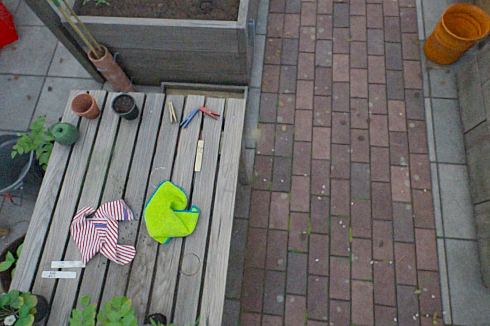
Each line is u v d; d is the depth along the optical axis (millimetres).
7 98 2050
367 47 1995
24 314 755
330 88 1917
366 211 1668
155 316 791
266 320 1534
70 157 1016
